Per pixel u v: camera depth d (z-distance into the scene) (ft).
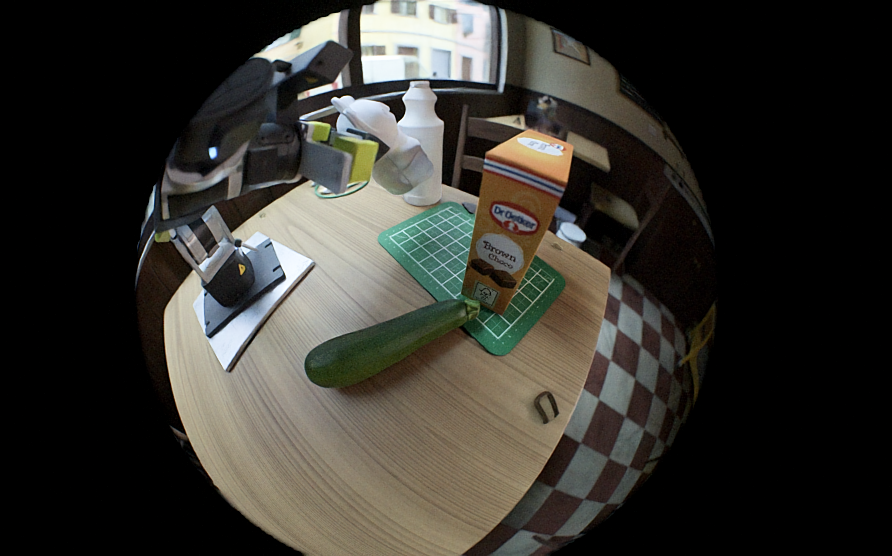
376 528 0.390
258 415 0.594
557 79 2.907
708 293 1.743
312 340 0.798
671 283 3.029
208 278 0.661
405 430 0.615
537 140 0.553
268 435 0.554
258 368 0.710
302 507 0.397
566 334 0.798
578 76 2.412
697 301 2.284
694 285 2.294
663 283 3.256
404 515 0.432
